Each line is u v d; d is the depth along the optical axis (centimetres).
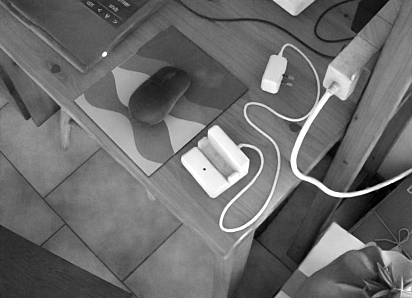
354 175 88.7
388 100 68.2
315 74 86.0
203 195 78.2
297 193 152.9
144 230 152.1
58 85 89.9
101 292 101.8
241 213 76.4
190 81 87.5
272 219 144.3
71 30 92.9
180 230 151.1
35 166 165.0
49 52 93.3
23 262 106.0
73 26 93.3
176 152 81.7
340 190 95.2
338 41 88.6
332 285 77.2
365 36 72.1
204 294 141.6
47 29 93.5
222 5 94.8
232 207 76.9
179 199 78.3
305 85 85.5
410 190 125.2
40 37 94.1
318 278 81.4
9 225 156.3
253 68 87.9
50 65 92.0
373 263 77.2
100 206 156.8
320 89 84.8
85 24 93.2
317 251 96.1
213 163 79.1
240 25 92.3
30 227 155.5
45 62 92.4
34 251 107.0
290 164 79.2
